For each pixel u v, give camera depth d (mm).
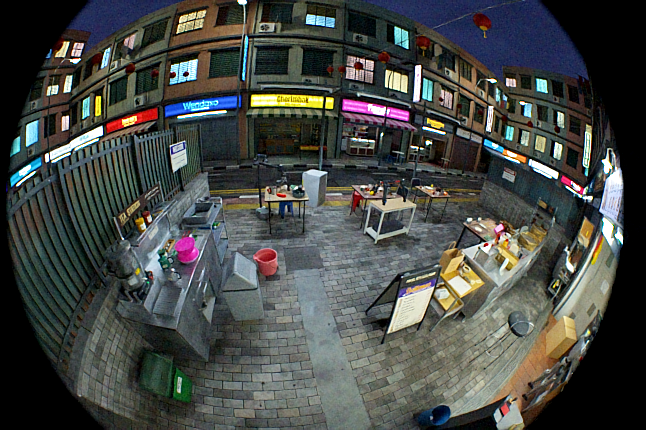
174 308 1069
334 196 5657
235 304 1781
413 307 1698
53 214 348
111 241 1025
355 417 957
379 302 2049
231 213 4346
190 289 1380
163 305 1058
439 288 2093
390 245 3558
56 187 375
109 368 394
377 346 1721
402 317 1696
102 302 672
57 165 351
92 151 743
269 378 1338
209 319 1735
